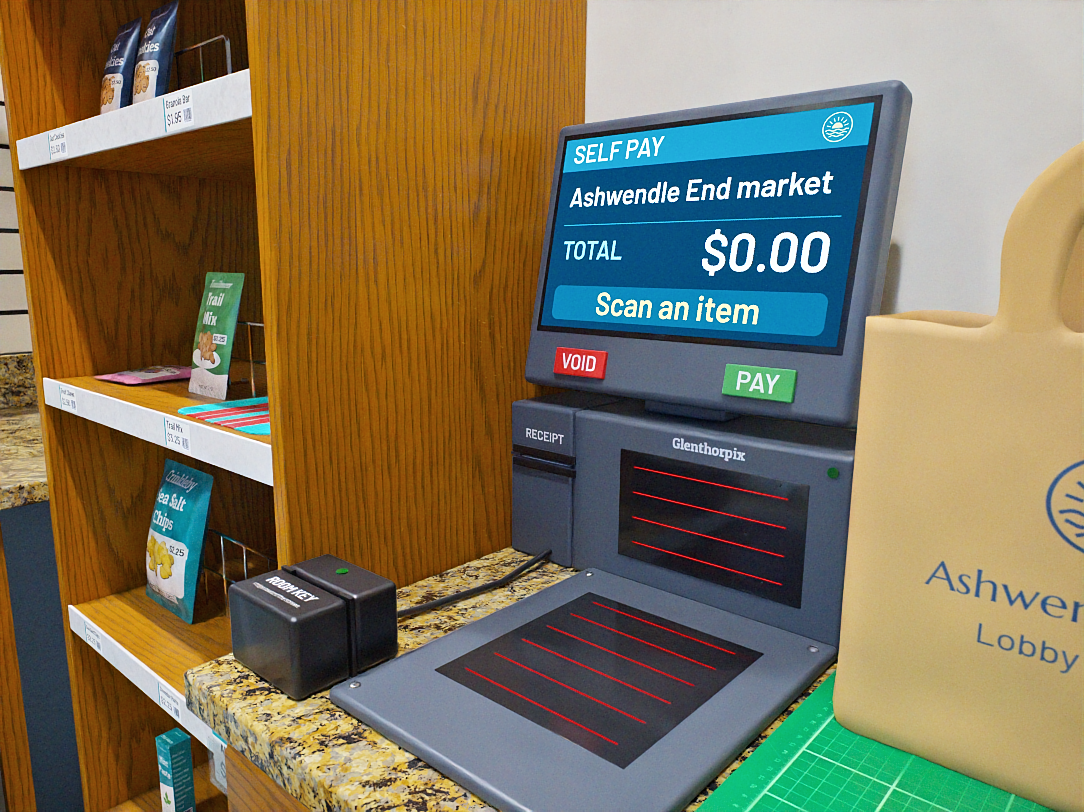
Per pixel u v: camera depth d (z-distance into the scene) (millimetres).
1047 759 401
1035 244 376
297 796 450
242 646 539
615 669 522
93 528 1010
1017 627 403
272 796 506
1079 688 388
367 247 617
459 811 403
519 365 769
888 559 441
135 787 1096
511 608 615
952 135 581
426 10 631
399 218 637
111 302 992
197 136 707
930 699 438
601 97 783
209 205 1070
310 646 501
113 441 1015
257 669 528
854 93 551
